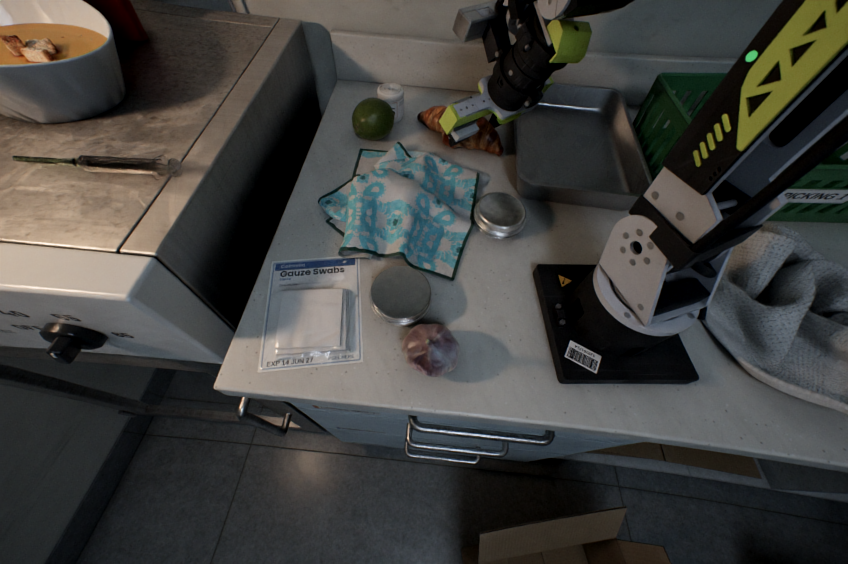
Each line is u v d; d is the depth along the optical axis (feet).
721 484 3.639
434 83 2.100
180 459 3.548
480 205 1.493
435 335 1.106
